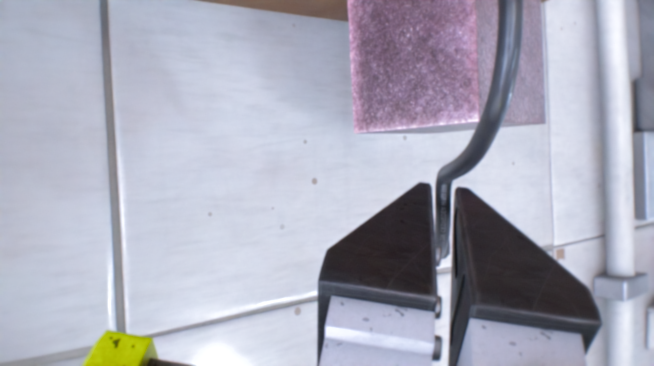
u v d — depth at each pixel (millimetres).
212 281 241
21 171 199
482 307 111
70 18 209
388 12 216
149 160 225
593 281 418
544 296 113
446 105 200
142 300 223
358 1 226
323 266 119
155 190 226
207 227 239
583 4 414
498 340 109
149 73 226
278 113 260
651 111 434
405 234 135
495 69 108
